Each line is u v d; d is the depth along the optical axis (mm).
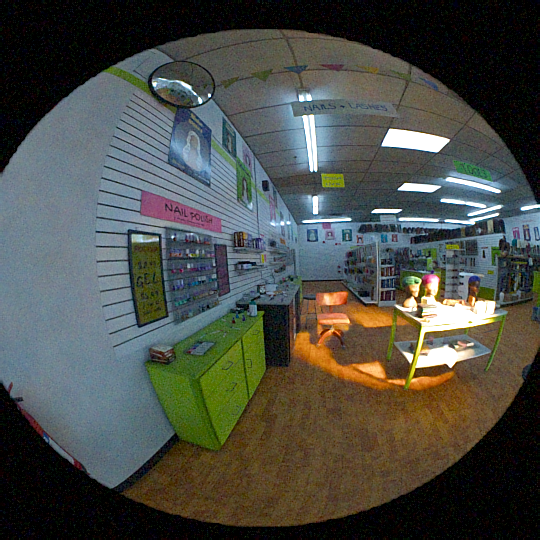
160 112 860
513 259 2254
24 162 206
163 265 1116
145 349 919
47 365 382
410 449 613
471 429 427
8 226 251
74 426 355
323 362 2127
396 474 425
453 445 400
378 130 1969
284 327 2057
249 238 2293
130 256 860
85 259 625
